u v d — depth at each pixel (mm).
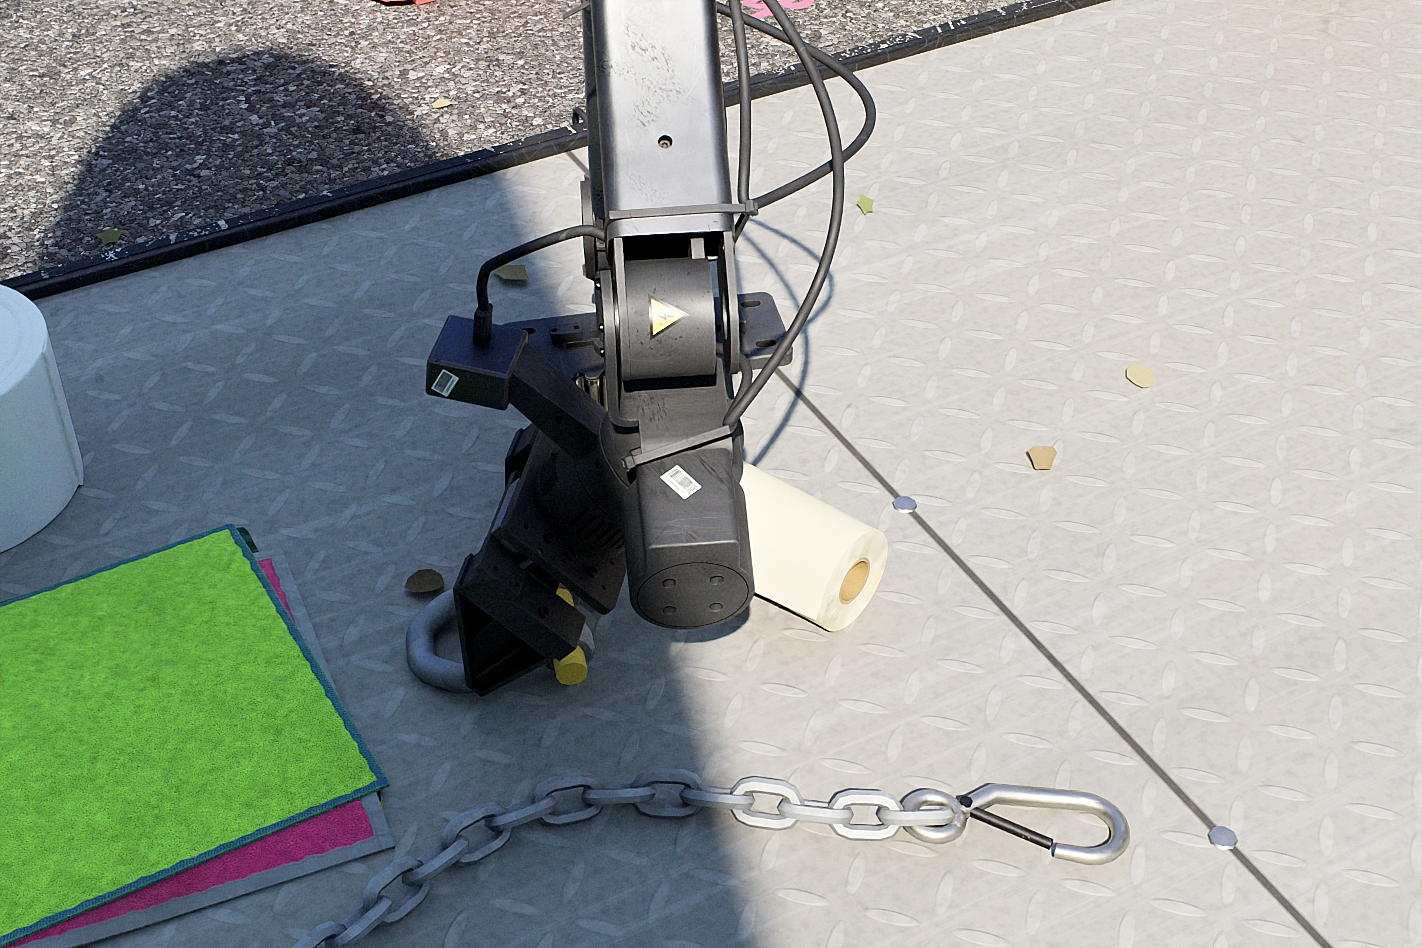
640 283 924
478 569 1007
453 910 993
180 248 1434
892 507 1226
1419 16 1718
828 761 1068
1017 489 1239
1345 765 1064
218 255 1442
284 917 991
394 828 1034
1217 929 983
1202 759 1068
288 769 1051
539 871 1012
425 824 1036
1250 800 1046
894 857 1018
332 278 1419
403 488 1242
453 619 1152
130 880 995
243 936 982
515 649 1061
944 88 1625
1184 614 1153
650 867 1014
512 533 1010
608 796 1022
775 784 1025
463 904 996
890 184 1513
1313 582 1173
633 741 1079
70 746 1064
